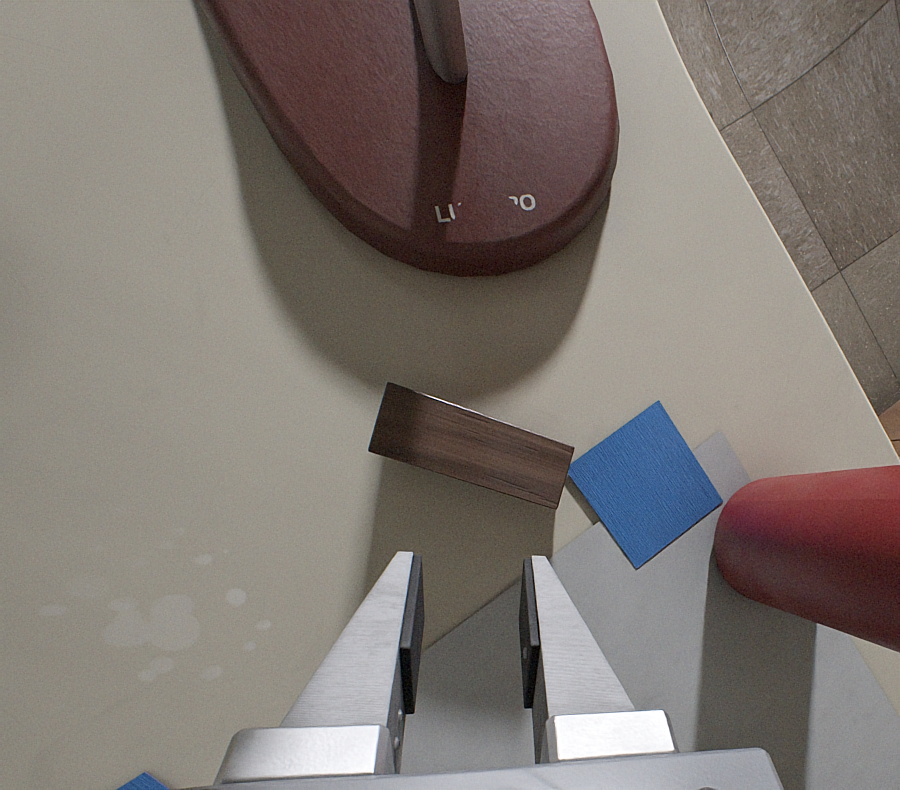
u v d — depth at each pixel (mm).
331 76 183
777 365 255
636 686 253
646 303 236
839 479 184
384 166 189
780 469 261
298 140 184
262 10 180
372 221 192
